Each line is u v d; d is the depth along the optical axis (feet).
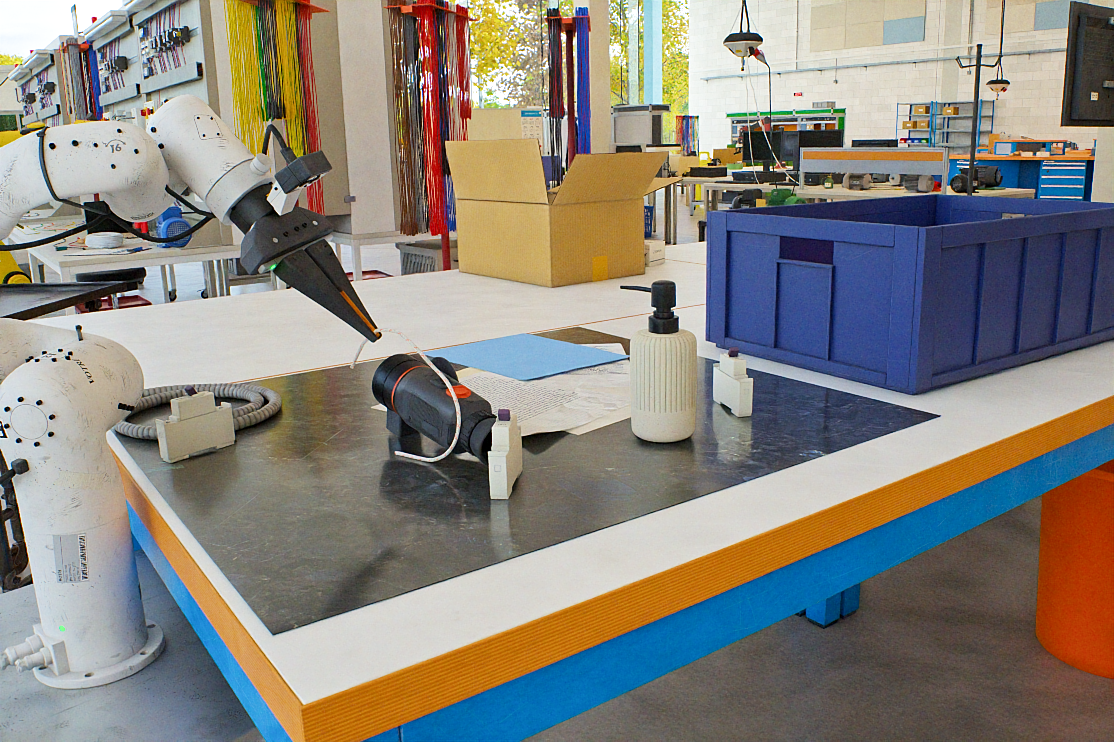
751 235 4.524
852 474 3.013
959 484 3.176
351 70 14.633
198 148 3.118
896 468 3.055
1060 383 4.031
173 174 3.190
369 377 4.414
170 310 6.460
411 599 2.255
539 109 40.337
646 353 3.263
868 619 7.497
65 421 2.648
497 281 7.397
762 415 3.662
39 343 3.009
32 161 2.833
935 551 8.685
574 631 2.220
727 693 6.550
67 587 2.780
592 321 5.670
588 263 7.179
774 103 87.728
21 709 2.705
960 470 3.162
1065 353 4.578
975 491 3.299
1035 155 43.118
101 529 2.804
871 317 3.997
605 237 7.241
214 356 4.970
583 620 2.231
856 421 3.553
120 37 17.862
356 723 1.902
